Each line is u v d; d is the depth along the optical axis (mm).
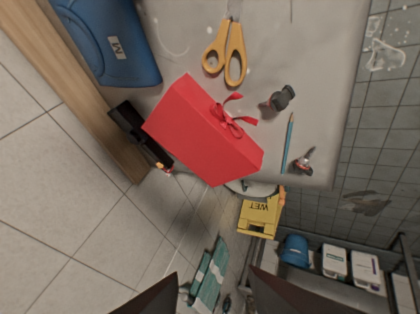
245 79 314
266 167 440
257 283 83
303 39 247
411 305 1669
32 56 372
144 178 673
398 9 774
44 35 385
